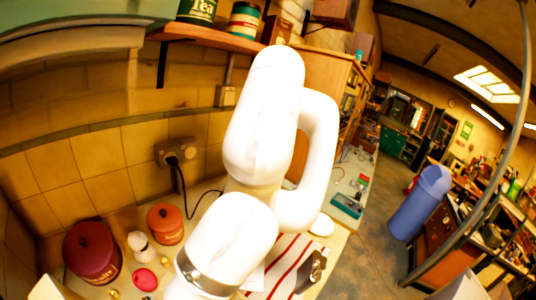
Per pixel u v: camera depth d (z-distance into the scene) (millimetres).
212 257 124
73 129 238
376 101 4597
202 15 261
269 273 394
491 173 2213
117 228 360
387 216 1966
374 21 1894
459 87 2460
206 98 540
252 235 134
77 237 210
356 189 938
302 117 293
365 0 1279
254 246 132
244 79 629
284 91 186
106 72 262
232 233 133
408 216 1493
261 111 171
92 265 182
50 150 185
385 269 1171
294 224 265
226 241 130
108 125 318
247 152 154
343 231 585
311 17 754
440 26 1062
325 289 1011
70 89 200
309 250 488
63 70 167
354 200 835
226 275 121
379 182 2860
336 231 582
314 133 299
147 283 235
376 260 1286
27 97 101
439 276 722
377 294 920
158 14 107
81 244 194
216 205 151
